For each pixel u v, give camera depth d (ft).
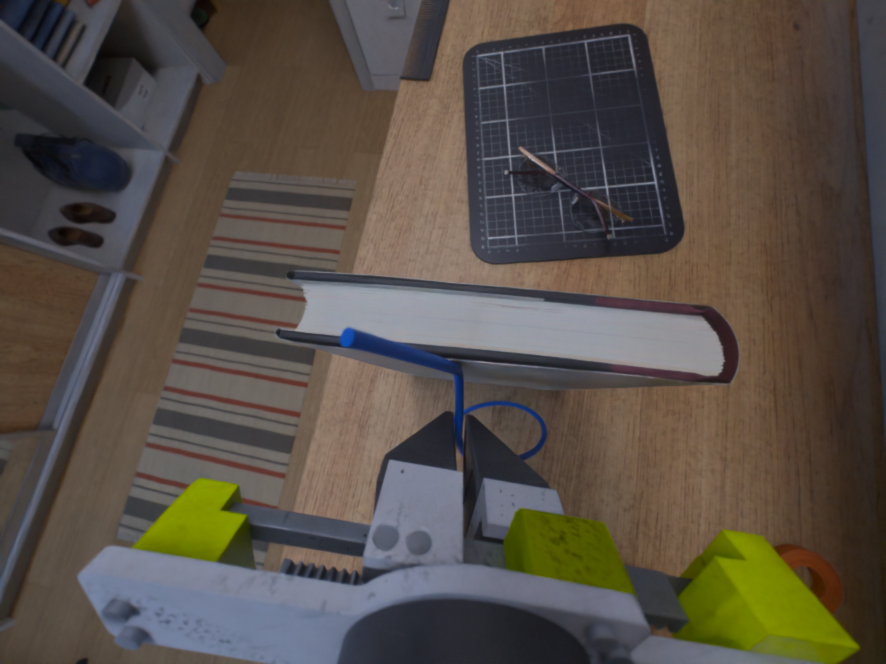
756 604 0.225
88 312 4.395
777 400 0.916
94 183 4.549
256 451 4.109
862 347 0.919
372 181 4.757
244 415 4.227
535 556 0.213
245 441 4.153
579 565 0.212
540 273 1.074
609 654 0.193
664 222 1.050
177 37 4.834
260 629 0.219
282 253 4.664
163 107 5.164
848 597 0.809
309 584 0.215
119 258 4.652
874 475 0.854
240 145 5.188
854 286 0.954
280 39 5.566
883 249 0.955
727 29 1.180
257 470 4.058
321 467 1.027
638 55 1.190
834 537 0.837
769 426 0.906
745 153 1.076
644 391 0.962
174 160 5.173
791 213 1.018
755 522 0.863
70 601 4.013
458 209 1.158
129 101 4.925
